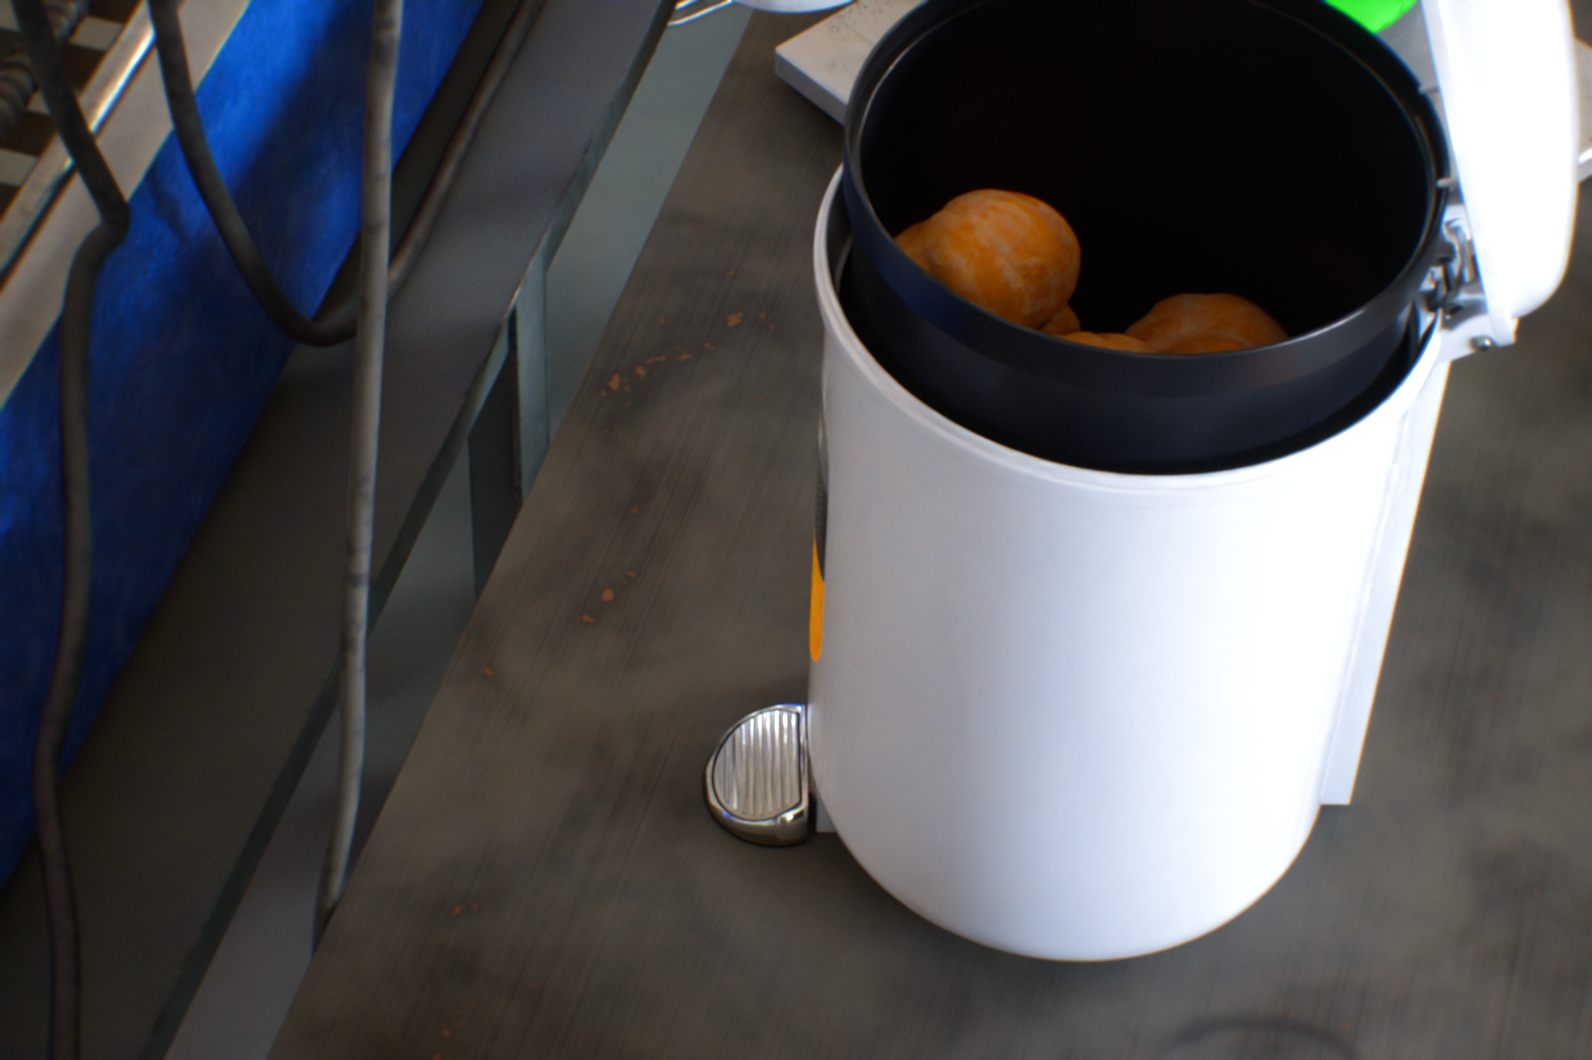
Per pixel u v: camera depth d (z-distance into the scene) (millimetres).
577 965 1107
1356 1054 1096
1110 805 1036
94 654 1379
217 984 1800
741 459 1248
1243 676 1007
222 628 1453
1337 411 956
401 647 1948
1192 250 1081
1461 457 1261
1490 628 1210
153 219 1335
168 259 1359
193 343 1407
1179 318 1058
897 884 1097
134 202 1313
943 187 1048
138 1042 1322
